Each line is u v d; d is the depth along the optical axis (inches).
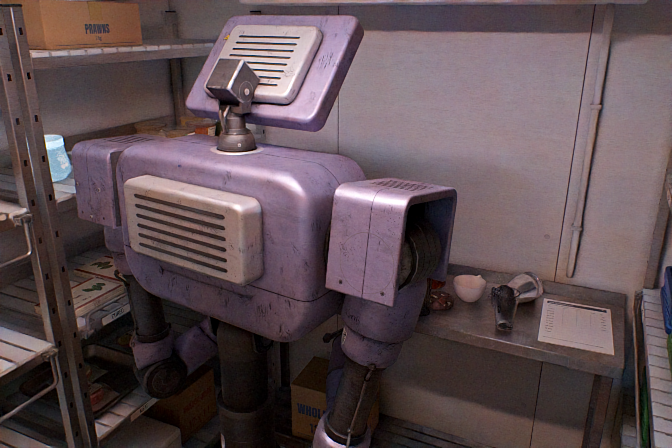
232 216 36.93
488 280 82.37
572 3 61.65
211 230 38.40
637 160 70.19
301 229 36.67
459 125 78.21
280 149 43.82
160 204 40.65
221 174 39.29
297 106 41.10
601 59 67.35
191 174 40.89
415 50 77.58
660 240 70.44
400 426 94.47
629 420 71.39
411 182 39.97
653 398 51.56
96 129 82.80
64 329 61.95
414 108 80.16
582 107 70.97
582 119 71.39
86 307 65.93
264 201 37.68
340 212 35.62
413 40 77.28
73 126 79.15
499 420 90.02
